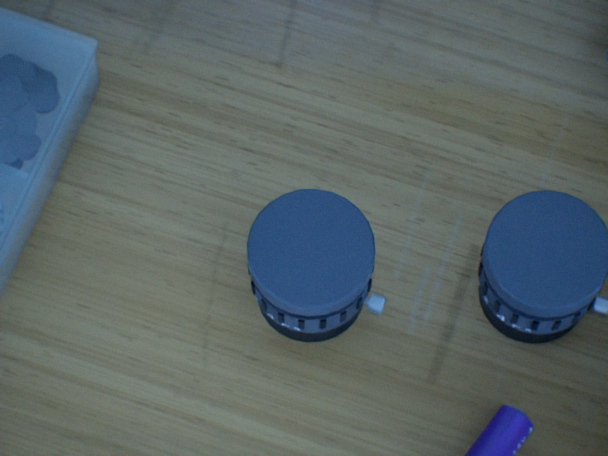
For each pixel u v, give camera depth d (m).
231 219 0.485
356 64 0.504
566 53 0.505
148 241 0.483
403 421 0.463
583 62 0.504
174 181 0.490
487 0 0.512
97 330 0.473
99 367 0.469
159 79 0.502
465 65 0.504
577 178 0.490
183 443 0.461
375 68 0.503
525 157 0.493
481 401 0.465
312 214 0.443
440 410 0.464
